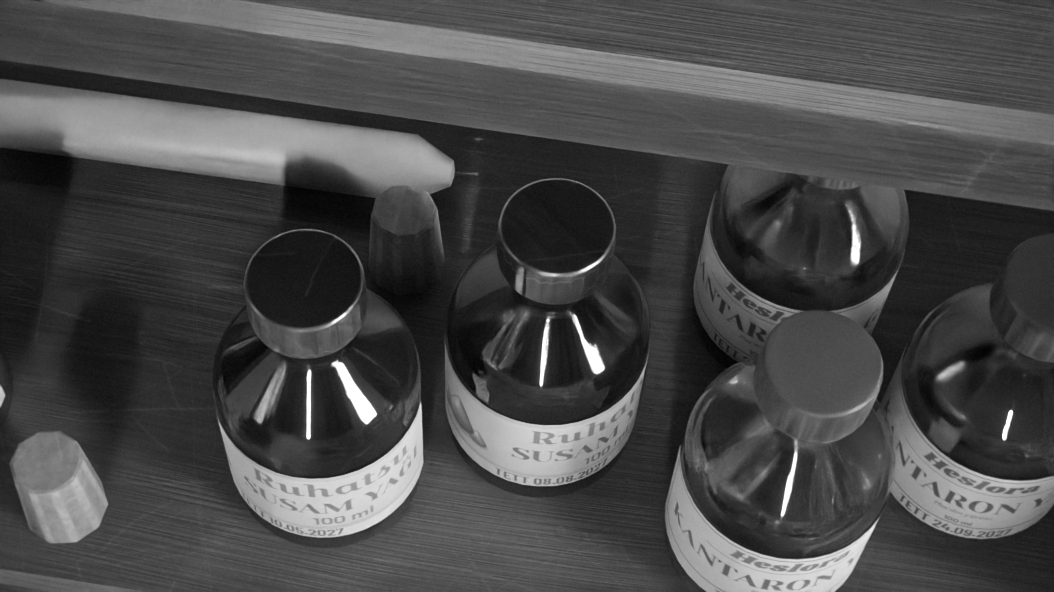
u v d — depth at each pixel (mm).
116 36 269
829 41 261
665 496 507
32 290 535
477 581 492
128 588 488
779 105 259
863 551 500
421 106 272
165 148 543
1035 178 264
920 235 554
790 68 258
